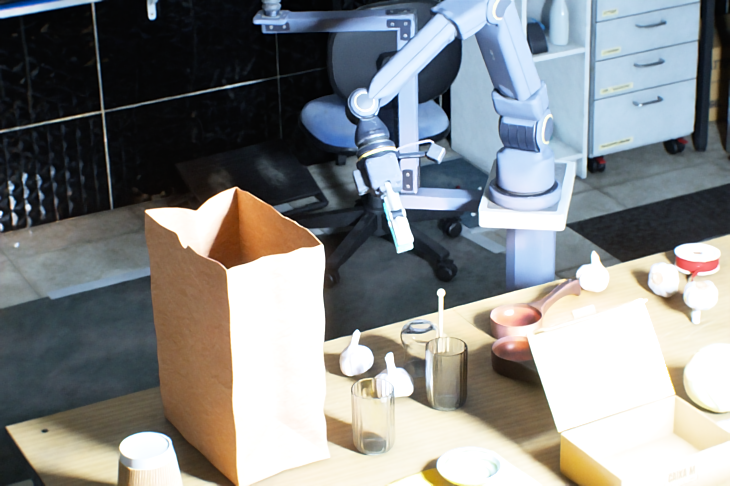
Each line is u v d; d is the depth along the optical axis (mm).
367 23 3329
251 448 2685
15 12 5015
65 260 5533
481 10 3038
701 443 2742
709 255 3298
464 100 6088
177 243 2669
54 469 2760
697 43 5984
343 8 5984
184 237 2778
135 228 5730
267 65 5932
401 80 2980
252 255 2830
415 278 5353
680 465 2615
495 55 3164
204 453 2775
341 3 5973
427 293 5263
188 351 2737
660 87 5980
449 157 6173
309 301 2645
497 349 3023
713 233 5571
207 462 2766
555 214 3318
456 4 3046
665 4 5865
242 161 5850
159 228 2704
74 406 4732
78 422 2884
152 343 5033
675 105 6037
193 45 5782
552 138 6061
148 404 2929
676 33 5929
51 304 5266
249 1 5817
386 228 5437
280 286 2621
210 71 5844
